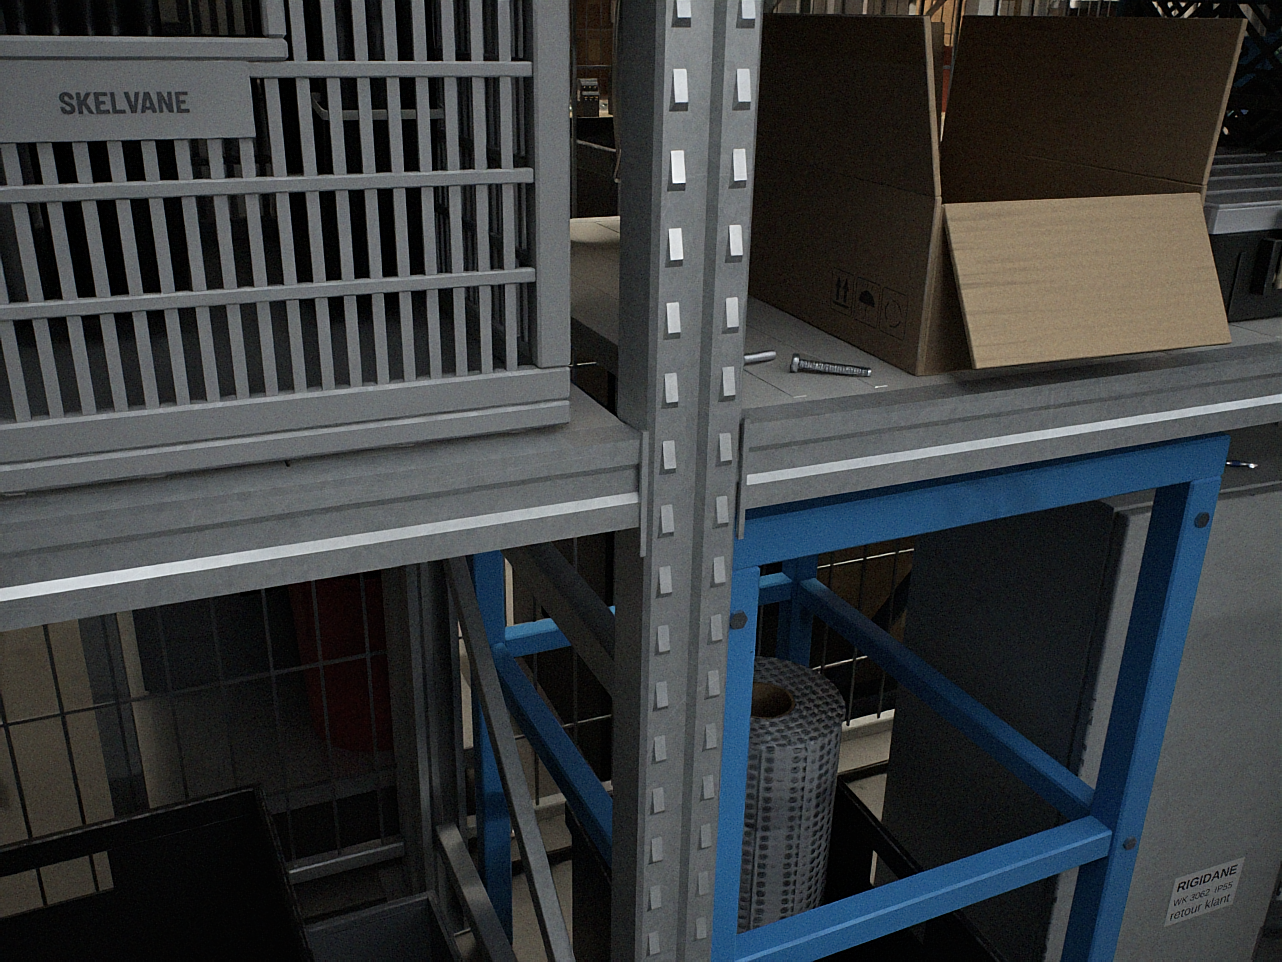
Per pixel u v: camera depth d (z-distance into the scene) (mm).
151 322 662
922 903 834
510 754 965
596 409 582
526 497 532
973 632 1120
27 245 433
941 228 614
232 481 485
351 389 500
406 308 499
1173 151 685
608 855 888
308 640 1389
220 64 435
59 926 1097
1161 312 645
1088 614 969
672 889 661
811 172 723
